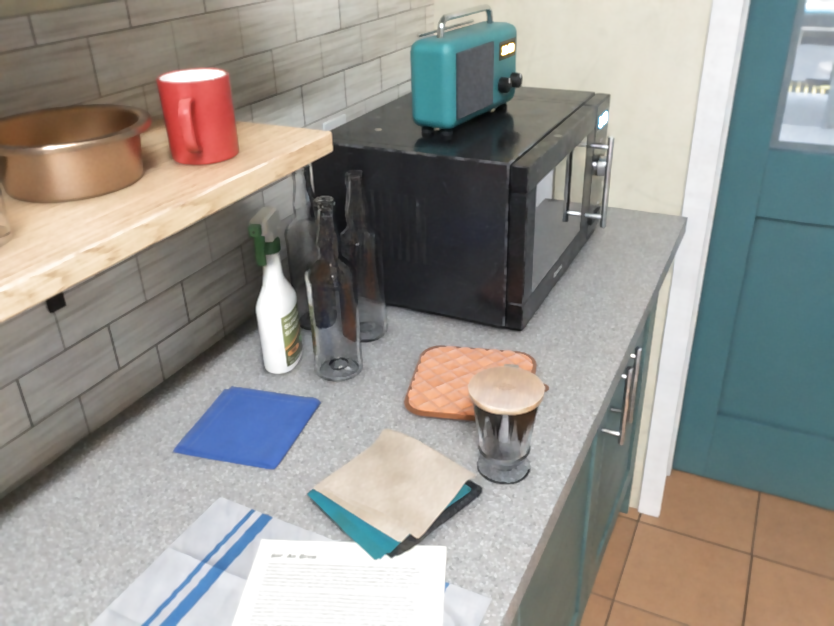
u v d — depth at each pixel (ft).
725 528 6.890
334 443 3.394
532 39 5.641
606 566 6.536
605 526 5.939
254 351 4.115
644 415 6.655
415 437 3.417
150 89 3.445
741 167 6.038
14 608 2.634
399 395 3.711
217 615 2.582
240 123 3.407
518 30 5.657
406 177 4.039
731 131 5.952
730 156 6.038
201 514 3.019
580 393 3.686
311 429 3.489
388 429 3.314
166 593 2.671
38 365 3.175
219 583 2.704
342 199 4.290
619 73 5.474
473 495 3.030
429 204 4.050
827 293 6.219
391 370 3.912
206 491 3.137
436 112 4.121
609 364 3.907
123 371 3.620
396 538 2.788
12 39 2.802
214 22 3.734
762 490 7.245
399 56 5.508
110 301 3.465
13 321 3.028
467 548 2.823
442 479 3.040
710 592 6.264
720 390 6.976
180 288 3.871
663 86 5.381
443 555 2.793
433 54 3.983
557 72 5.667
